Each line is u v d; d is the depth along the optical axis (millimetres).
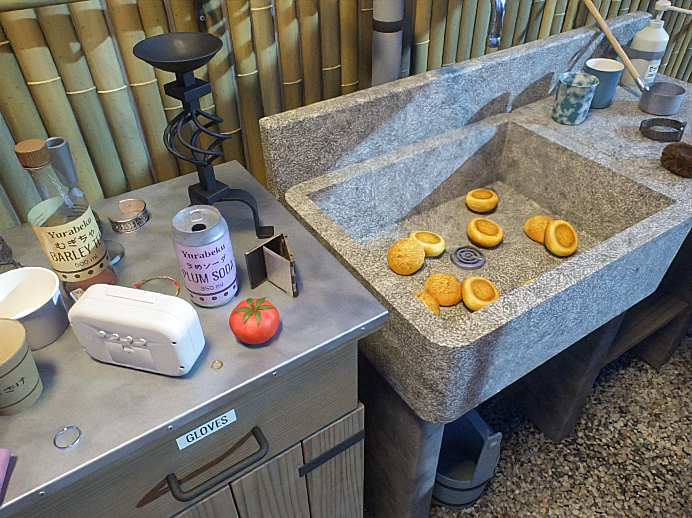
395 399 941
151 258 764
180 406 574
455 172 1210
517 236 1152
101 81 862
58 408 575
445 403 804
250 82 1002
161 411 570
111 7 818
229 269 664
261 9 940
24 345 545
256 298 699
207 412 586
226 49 949
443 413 822
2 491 507
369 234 1154
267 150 966
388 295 787
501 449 1467
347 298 698
